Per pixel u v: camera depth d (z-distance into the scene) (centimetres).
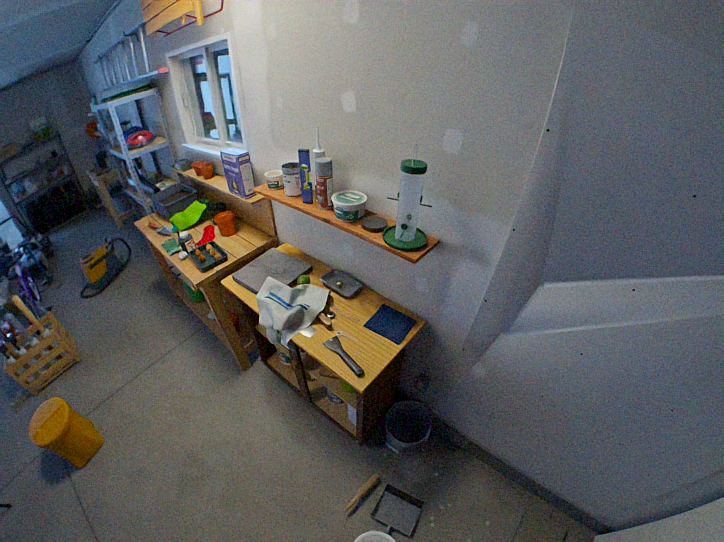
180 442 170.5
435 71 67.3
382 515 148.4
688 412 66.0
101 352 214.4
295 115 108.3
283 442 176.7
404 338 123.7
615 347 76.9
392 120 85.2
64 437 131.4
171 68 142.6
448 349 132.6
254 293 139.7
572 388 96.5
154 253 214.1
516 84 57.3
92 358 209.3
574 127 54.4
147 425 175.7
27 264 266.1
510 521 143.3
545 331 92.6
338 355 117.1
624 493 101.8
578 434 105.4
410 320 129.0
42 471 138.1
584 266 72.1
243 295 139.2
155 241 172.0
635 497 97.9
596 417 94.9
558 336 90.0
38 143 286.0
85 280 281.2
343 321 129.4
